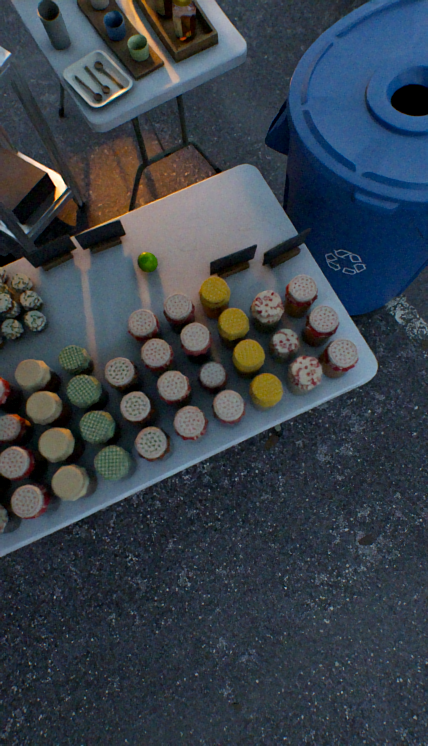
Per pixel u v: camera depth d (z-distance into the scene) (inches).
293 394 43.01
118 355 45.18
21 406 44.20
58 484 37.62
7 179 76.17
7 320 45.00
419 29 49.03
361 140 45.58
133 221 49.64
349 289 65.92
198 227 48.96
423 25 49.10
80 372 42.48
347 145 45.49
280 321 45.26
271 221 48.66
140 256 45.86
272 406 41.22
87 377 40.20
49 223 79.87
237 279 46.89
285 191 62.24
